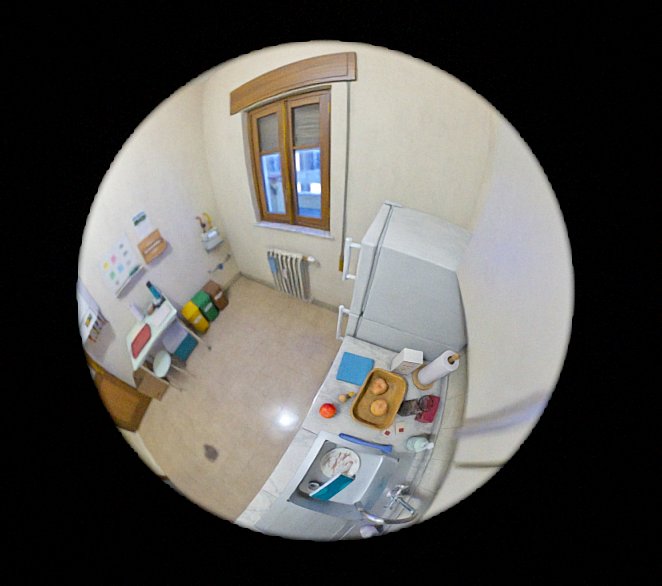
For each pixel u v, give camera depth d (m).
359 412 0.576
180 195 1.119
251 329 1.872
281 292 2.302
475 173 0.516
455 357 0.453
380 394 0.609
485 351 0.160
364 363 0.732
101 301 0.437
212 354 1.589
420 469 0.315
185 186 1.122
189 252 1.541
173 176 0.909
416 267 0.446
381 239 0.510
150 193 0.746
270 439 1.029
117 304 0.669
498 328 0.145
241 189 1.367
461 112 0.263
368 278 0.564
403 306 0.572
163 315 1.035
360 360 0.745
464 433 0.086
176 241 1.313
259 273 2.289
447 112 0.325
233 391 1.326
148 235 0.923
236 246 2.093
